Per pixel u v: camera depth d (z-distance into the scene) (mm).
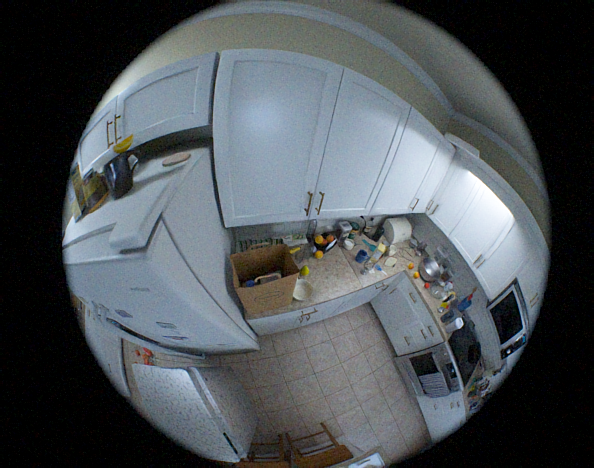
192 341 453
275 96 368
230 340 539
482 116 336
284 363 1248
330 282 1090
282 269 900
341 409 858
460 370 443
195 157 338
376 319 1772
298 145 533
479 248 725
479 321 697
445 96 569
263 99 364
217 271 481
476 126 541
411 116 517
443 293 1124
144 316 203
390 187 873
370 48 371
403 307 1324
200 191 361
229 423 280
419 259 1446
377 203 929
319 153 577
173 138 491
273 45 322
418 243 1667
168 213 181
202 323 305
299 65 293
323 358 1347
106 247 83
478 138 596
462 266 1071
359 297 1404
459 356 566
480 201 678
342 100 427
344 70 327
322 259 1235
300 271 1075
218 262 520
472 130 625
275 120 434
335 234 1457
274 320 992
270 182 610
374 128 553
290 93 374
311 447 397
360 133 560
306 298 946
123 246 93
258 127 433
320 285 1059
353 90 404
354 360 1345
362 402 914
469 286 949
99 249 71
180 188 227
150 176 238
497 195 486
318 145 549
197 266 297
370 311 1857
